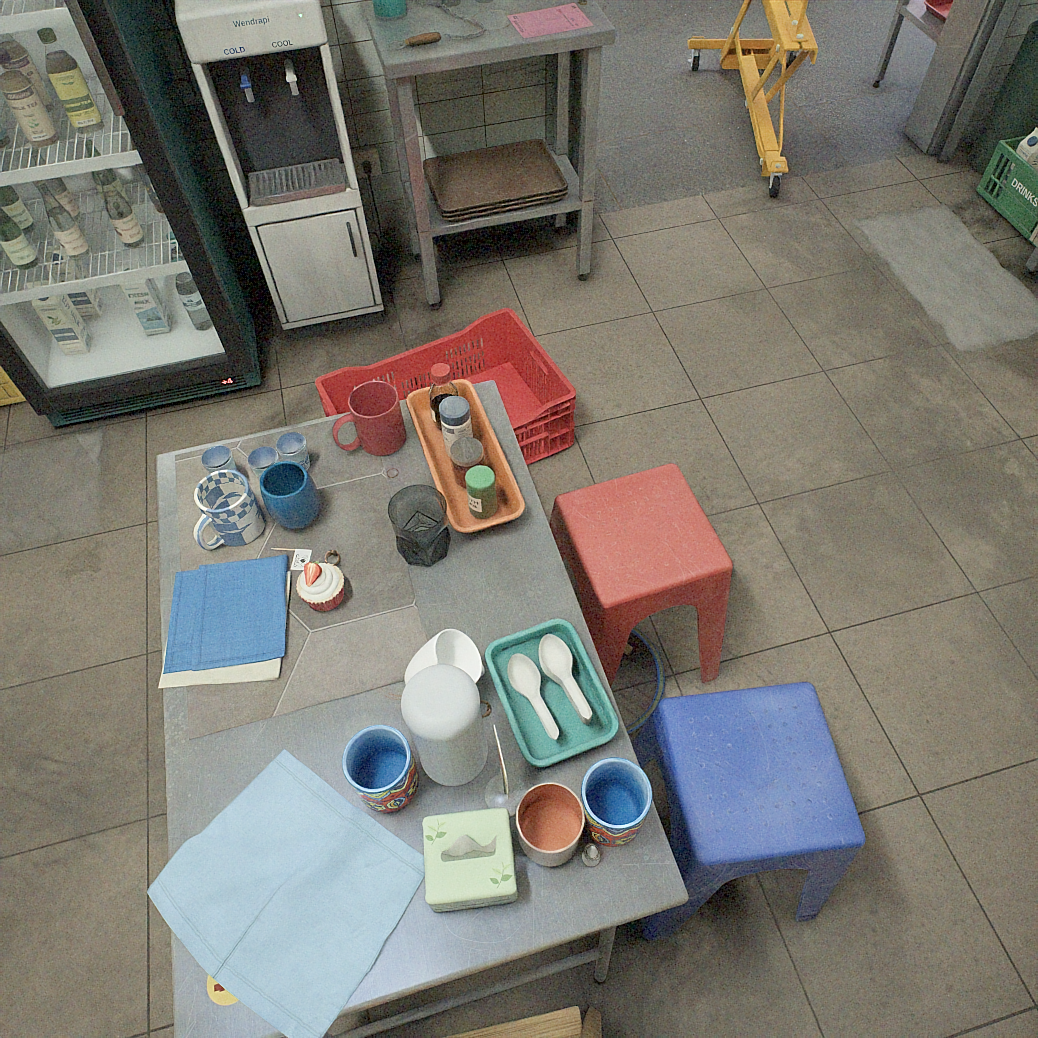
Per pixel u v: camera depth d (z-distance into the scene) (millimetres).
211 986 915
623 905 954
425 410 1409
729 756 1317
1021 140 2800
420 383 2365
